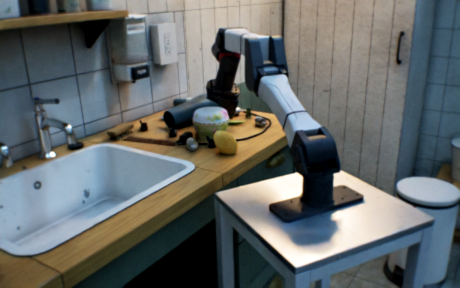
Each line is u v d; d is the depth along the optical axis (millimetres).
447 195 1813
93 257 737
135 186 1205
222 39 1218
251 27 2005
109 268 802
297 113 918
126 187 1226
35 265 705
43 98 1181
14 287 652
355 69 2112
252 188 985
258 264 1365
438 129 2464
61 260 717
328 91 2223
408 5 1893
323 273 743
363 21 2021
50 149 1159
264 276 1402
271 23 2155
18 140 1142
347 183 999
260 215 868
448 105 2394
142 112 1508
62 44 1201
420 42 2096
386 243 798
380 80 2063
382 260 2127
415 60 2068
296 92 2323
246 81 1058
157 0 1474
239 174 1105
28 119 1155
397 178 2216
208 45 1757
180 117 1356
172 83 1613
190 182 992
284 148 1356
